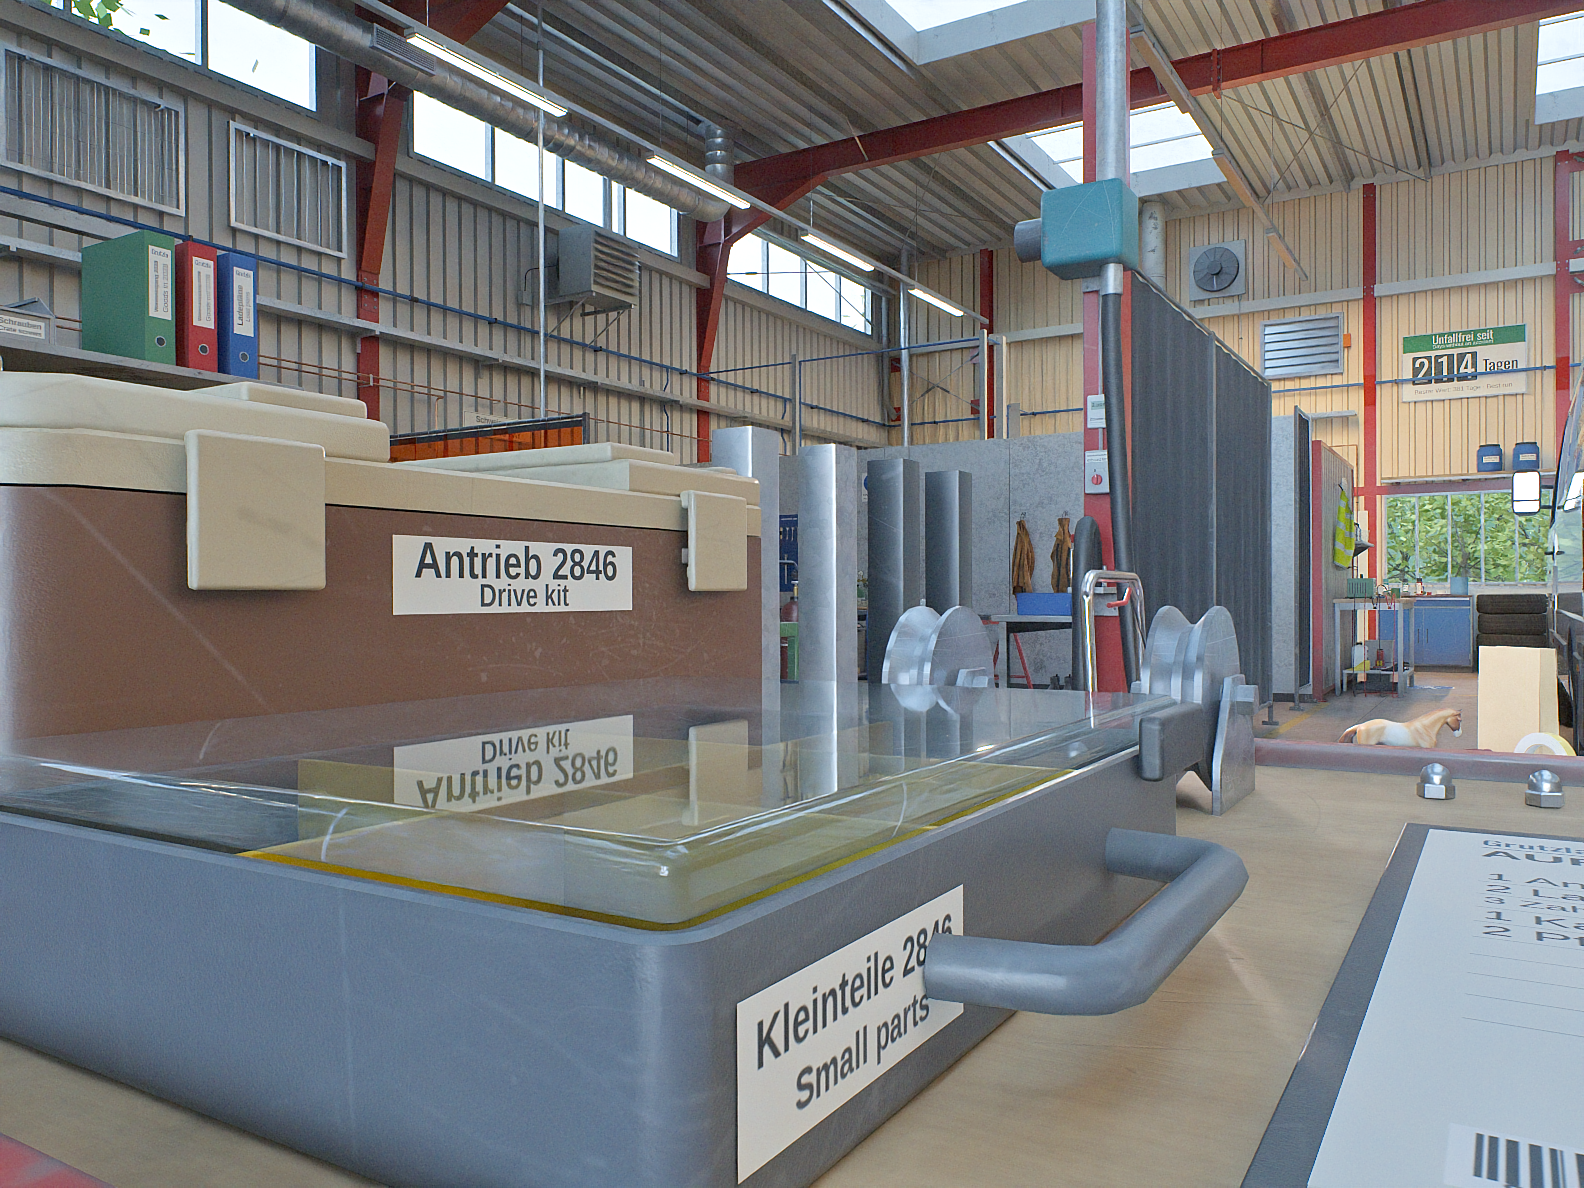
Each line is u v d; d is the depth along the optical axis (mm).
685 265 13984
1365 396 14812
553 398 12051
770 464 1368
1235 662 528
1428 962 269
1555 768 542
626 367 13047
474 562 474
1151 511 5642
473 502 474
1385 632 14223
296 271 9502
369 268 10032
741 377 14998
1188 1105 204
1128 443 5056
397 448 10315
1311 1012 249
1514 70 11786
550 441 11966
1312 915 324
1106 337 4786
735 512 614
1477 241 14241
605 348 12745
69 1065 224
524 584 498
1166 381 5892
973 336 17659
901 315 17751
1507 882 343
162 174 8534
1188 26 10818
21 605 339
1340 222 15033
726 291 14476
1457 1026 230
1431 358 14460
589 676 533
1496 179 14133
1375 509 14809
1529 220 13960
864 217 16347
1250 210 15573
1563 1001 243
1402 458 14680
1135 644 2810
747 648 644
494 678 483
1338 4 10428
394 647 440
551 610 512
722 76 11810
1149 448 5630
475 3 9359
